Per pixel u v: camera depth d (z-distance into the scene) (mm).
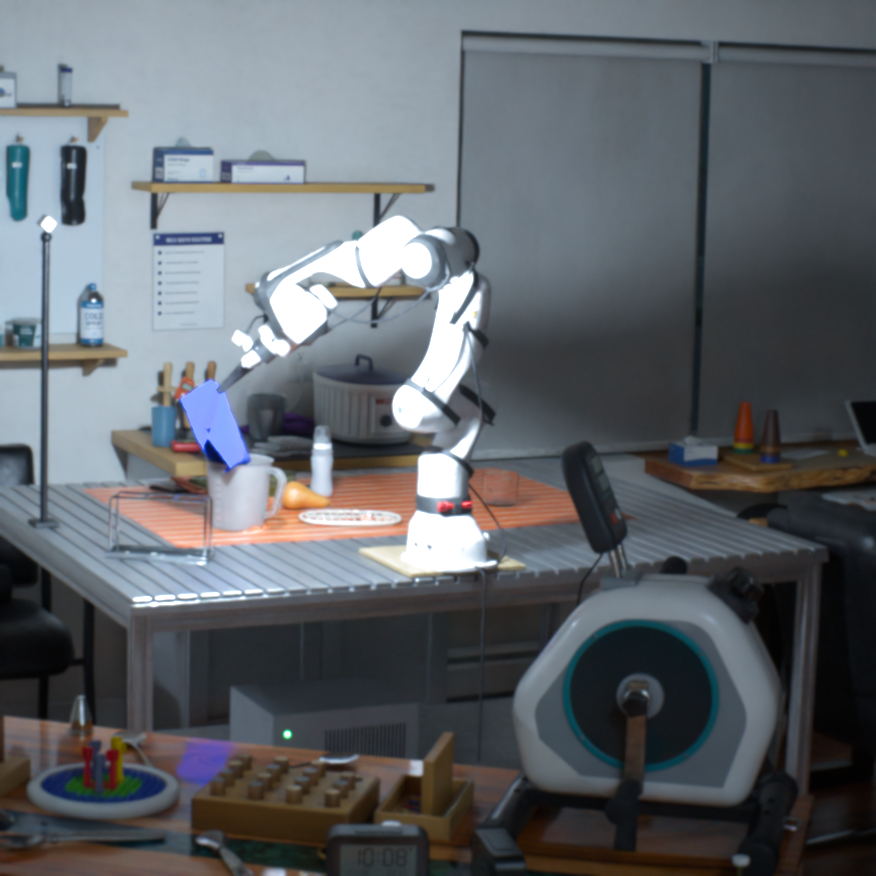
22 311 6400
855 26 7491
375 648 6349
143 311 6566
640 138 7288
